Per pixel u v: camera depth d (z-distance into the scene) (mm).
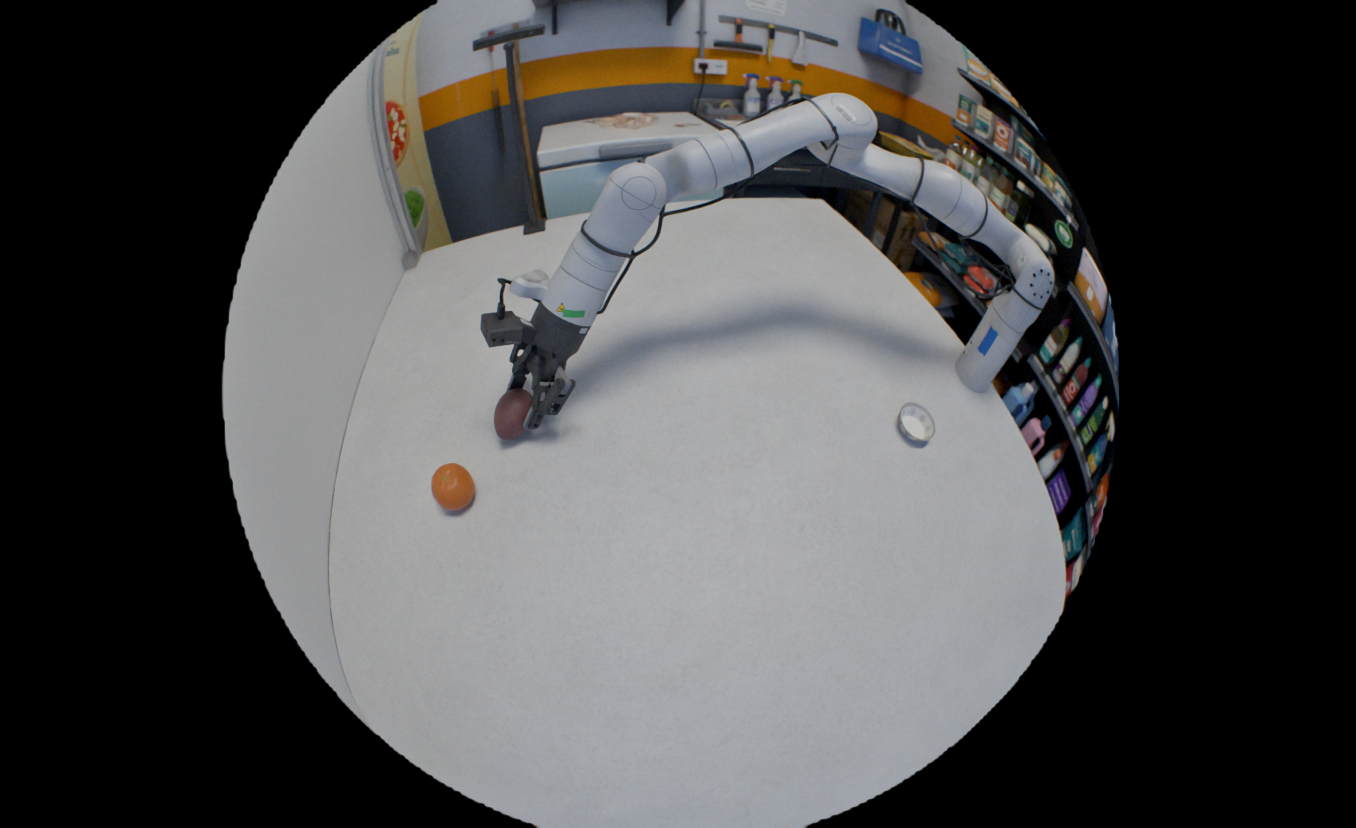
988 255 1330
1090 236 456
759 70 1333
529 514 455
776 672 335
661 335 659
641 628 373
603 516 459
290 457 333
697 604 392
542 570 411
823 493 477
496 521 446
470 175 1424
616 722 298
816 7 987
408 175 993
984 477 474
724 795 225
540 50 1054
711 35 1155
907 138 1607
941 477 482
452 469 436
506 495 470
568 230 906
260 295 252
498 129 1300
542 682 322
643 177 361
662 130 1142
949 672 287
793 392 584
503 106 1219
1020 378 1280
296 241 343
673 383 593
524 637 356
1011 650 261
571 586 401
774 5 1004
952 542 414
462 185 1447
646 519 458
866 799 143
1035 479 456
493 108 1209
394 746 161
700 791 232
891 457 508
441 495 415
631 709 310
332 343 498
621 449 520
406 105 832
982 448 509
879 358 636
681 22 1080
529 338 443
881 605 374
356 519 418
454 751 224
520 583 398
